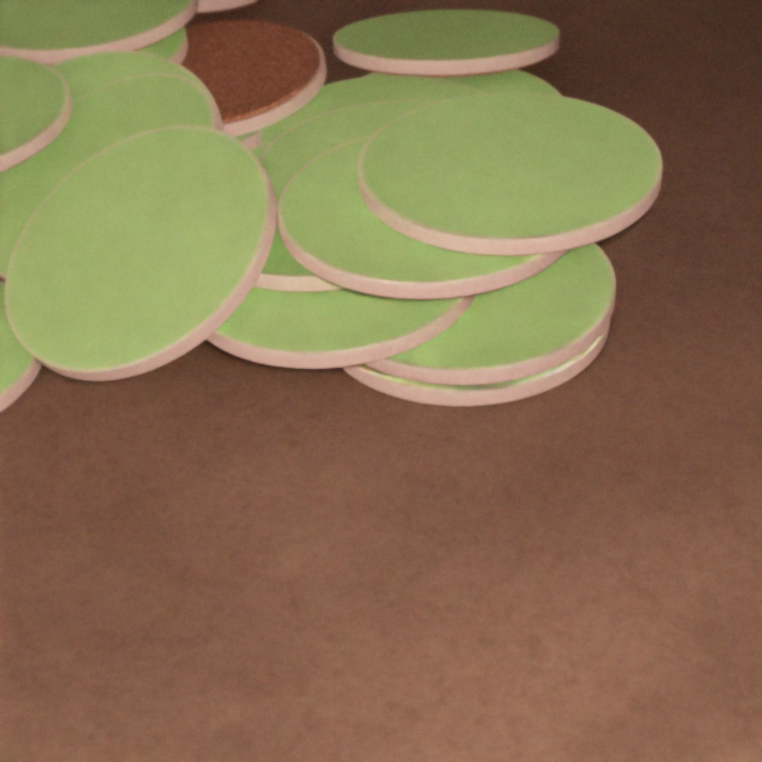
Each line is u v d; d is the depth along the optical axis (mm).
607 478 533
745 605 483
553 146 585
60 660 478
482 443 551
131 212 594
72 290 584
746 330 597
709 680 460
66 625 489
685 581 492
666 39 801
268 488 537
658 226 659
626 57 786
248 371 591
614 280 584
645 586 491
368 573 502
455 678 465
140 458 553
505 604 488
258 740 450
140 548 516
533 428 556
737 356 584
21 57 730
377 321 555
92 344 566
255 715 457
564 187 560
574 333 559
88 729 456
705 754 438
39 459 555
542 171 570
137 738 452
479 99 617
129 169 607
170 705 461
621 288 624
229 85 711
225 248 566
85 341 568
